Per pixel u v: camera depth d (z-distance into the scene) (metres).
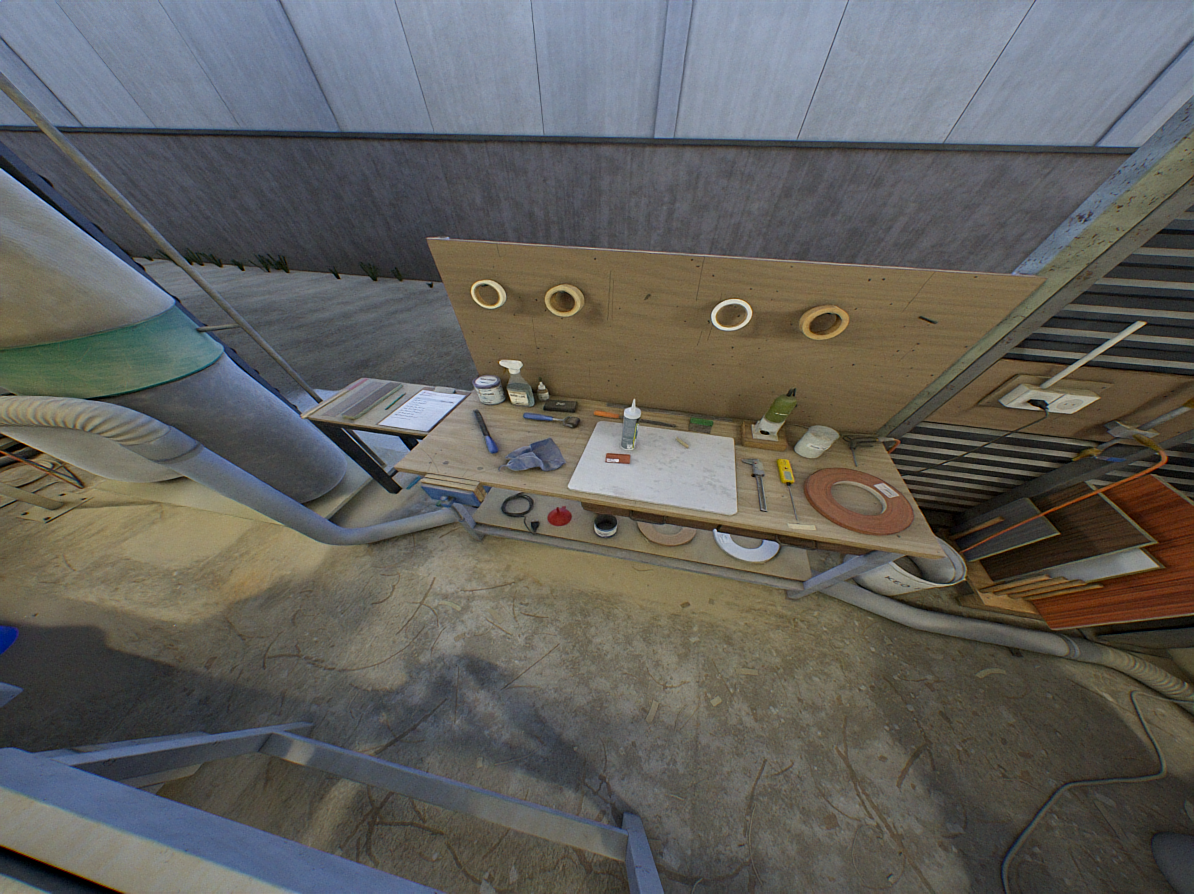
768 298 0.950
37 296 0.834
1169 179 0.649
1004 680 1.313
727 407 1.323
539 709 1.215
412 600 1.500
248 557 1.641
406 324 3.880
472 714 1.200
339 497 1.805
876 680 1.304
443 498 1.052
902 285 0.860
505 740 1.149
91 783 0.583
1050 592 1.360
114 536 1.714
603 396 1.406
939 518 1.779
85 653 1.319
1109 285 0.856
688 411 1.382
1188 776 1.115
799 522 0.975
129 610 1.444
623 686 1.273
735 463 1.159
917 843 0.993
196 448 1.013
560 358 1.280
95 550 1.653
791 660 1.351
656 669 1.317
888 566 1.397
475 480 1.075
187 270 1.042
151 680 1.257
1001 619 1.490
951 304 0.874
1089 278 0.797
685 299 0.999
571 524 1.623
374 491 1.974
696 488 1.054
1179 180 0.648
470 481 1.073
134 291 0.984
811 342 1.034
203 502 1.761
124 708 1.193
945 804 1.055
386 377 2.967
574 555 1.684
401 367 3.109
